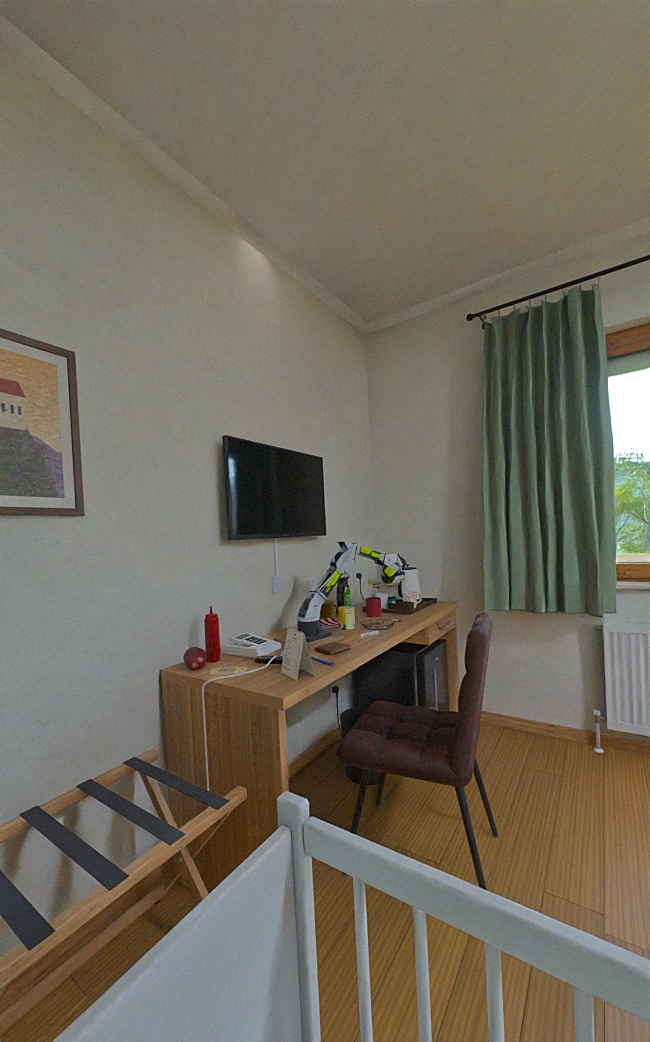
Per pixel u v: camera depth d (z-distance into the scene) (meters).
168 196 1.612
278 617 2.066
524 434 2.259
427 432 2.715
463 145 1.582
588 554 2.073
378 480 2.930
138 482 1.466
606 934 1.212
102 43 1.204
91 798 1.298
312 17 1.169
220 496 1.779
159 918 1.337
